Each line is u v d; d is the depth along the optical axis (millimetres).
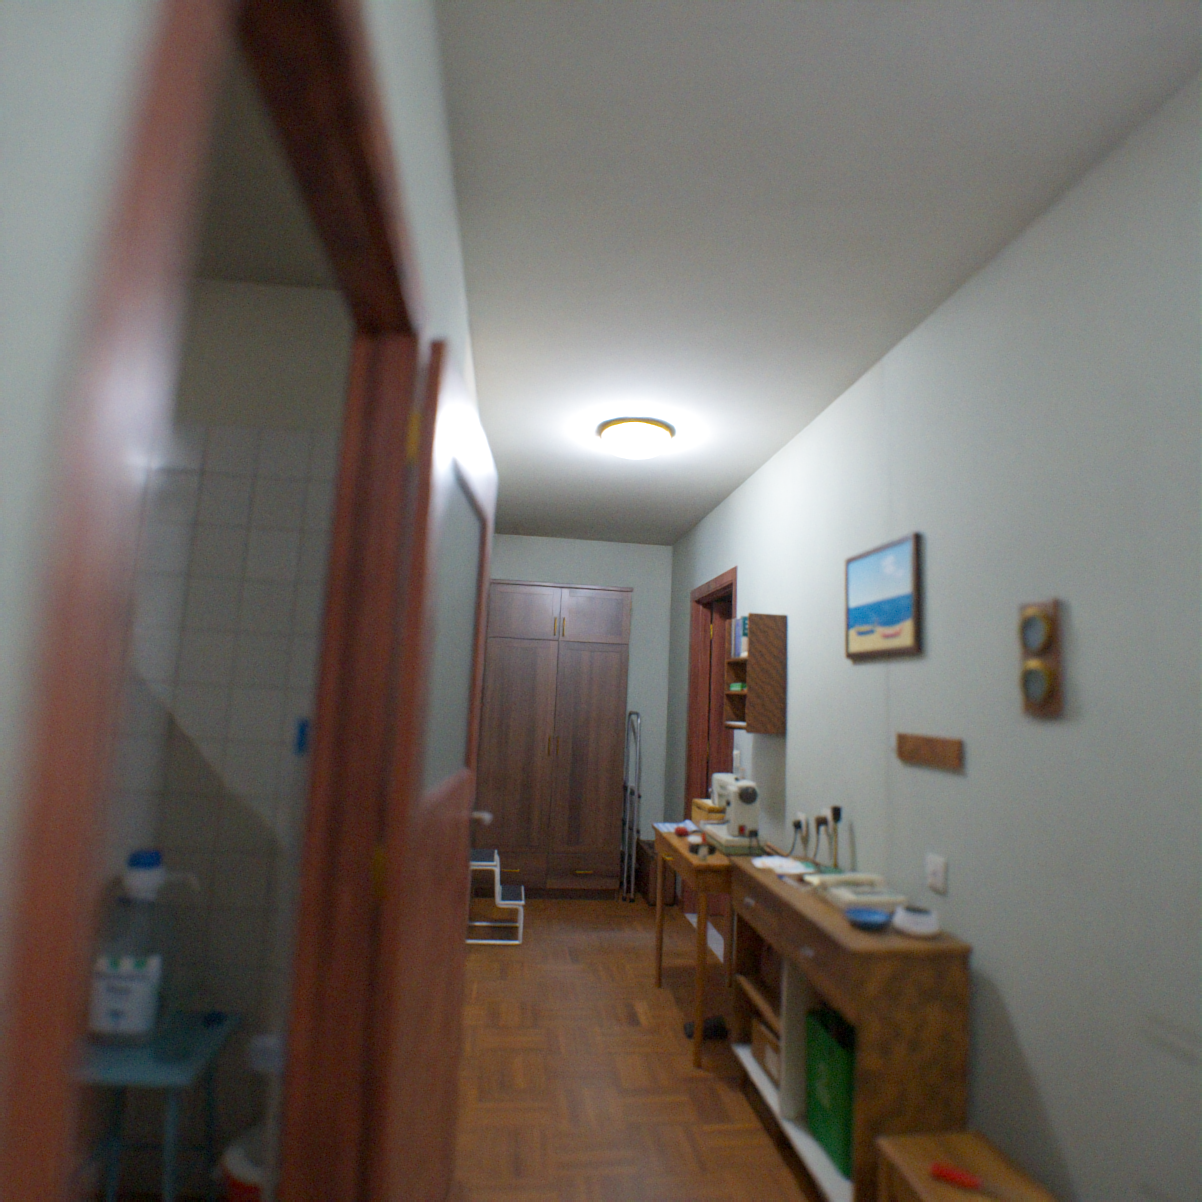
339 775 1207
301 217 1807
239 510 2033
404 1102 1259
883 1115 1645
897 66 1282
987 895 1720
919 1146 1495
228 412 2066
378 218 1004
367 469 1282
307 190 948
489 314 2264
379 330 1311
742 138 1486
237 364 2088
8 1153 288
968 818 1818
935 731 1994
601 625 4999
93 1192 1750
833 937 1777
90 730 347
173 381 2058
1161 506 1303
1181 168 1274
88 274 329
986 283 1869
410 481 1324
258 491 2047
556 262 1970
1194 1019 1151
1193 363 1245
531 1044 2754
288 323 2123
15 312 282
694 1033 2655
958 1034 1693
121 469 362
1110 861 1363
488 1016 2980
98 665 352
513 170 1616
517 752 4816
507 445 3488
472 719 1986
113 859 1870
